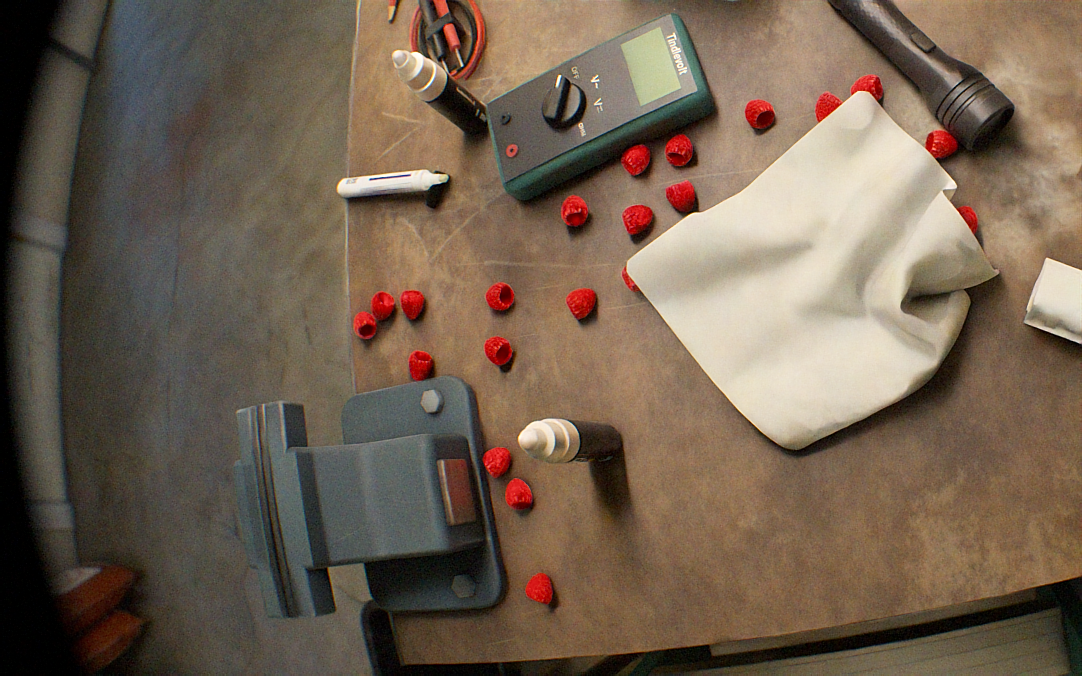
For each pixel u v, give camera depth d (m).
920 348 0.511
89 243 1.433
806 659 0.771
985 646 0.777
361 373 0.533
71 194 1.456
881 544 0.523
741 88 0.569
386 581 0.495
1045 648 0.778
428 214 0.553
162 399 1.375
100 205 1.451
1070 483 0.531
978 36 0.578
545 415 0.532
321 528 0.409
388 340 0.537
